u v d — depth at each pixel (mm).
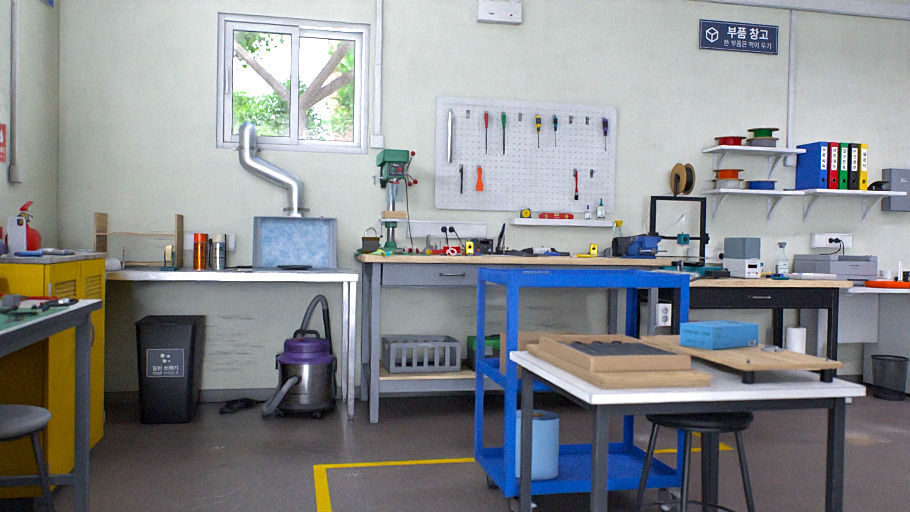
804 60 5257
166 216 4395
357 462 3320
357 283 4638
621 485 2690
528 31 4831
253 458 3351
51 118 4132
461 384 4139
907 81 5437
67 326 2320
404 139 4679
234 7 4448
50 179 4130
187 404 3948
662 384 1927
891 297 5132
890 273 5278
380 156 4356
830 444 2035
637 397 1859
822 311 4987
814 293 4601
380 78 4618
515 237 4844
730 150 4941
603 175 4938
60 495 2835
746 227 5191
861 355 5409
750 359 2071
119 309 4353
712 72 5110
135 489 2917
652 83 5020
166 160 4388
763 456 3532
